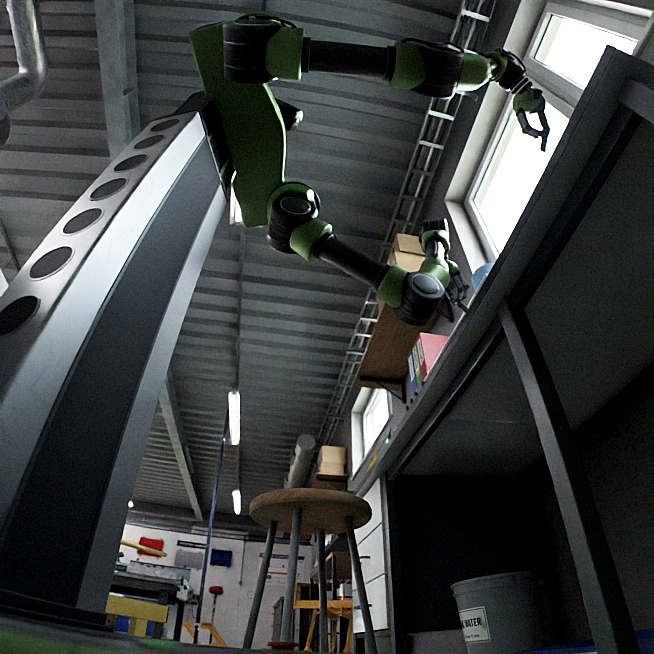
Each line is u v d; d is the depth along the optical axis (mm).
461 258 2633
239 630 5909
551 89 1937
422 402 1120
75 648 96
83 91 2954
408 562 1267
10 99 1984
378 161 3541
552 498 1423
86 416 414
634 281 787
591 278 785
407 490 1455
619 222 679
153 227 606
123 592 4426
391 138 3344
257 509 968
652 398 1051
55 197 3665
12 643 89
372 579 1361
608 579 444
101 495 418
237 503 8905
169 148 665
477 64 752
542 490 1493
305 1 2570
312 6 2598
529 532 1402
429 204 3388
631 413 1124
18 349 341
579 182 613
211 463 8192
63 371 386
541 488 1502
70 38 2567
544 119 938
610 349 962
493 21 2336
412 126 3322
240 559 6756
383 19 2668
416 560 1276
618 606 420
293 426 7032
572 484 540
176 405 6471
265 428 6996
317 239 972
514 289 800
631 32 1321
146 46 2687
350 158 3498
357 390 5299
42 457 338
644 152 573
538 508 1492
